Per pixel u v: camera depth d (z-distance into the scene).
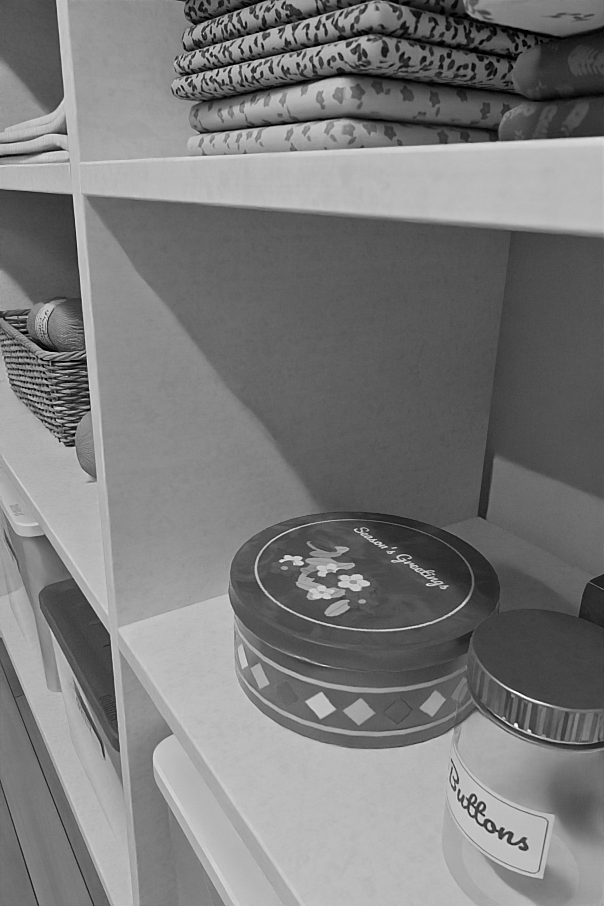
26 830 0.961
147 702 0.597
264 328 0.548
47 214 1.180
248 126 0.373
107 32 0.426
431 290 0.630
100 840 0.846
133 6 0.430
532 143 0.163
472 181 0.179
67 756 0.968
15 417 1.042
